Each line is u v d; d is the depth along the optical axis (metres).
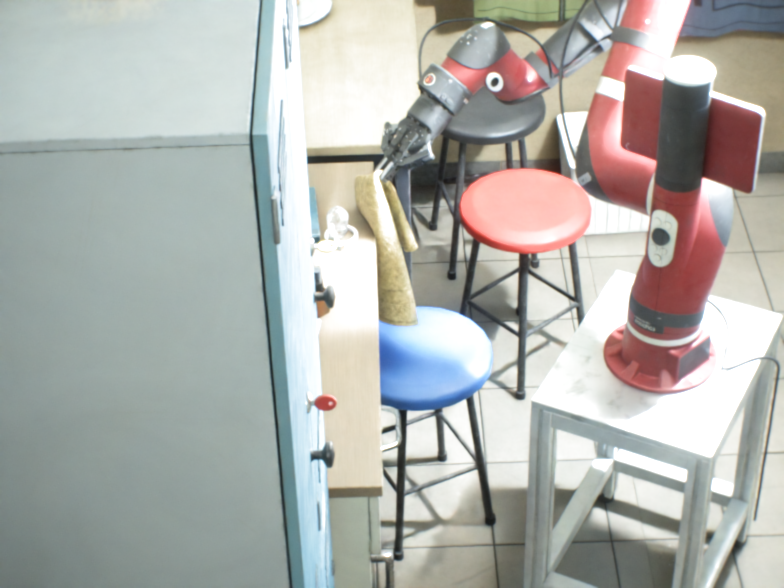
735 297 4.136
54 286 1.512
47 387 1.586
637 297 2.924
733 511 3.363
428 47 4.310
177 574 1.749
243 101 1.455
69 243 1.482
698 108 2.671
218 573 1.749
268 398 1.599
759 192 4.495
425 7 4.239
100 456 1.643
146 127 1.426
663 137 2.727
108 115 1.444
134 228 1.473
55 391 1.589
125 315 1.534
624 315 3.138
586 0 3.013
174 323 1.540
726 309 3.143
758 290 4.156
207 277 1.508
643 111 2.790
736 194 4.491
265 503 1.687
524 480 3.649
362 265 3.058
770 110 4.444
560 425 2.962
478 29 3.068
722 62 4.351
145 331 1.546
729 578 3.404
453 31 4.283
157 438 1.629
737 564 3.435
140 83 1.485
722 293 4.151
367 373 2.816
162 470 1.656
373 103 3.507
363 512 2.642
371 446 2.673
